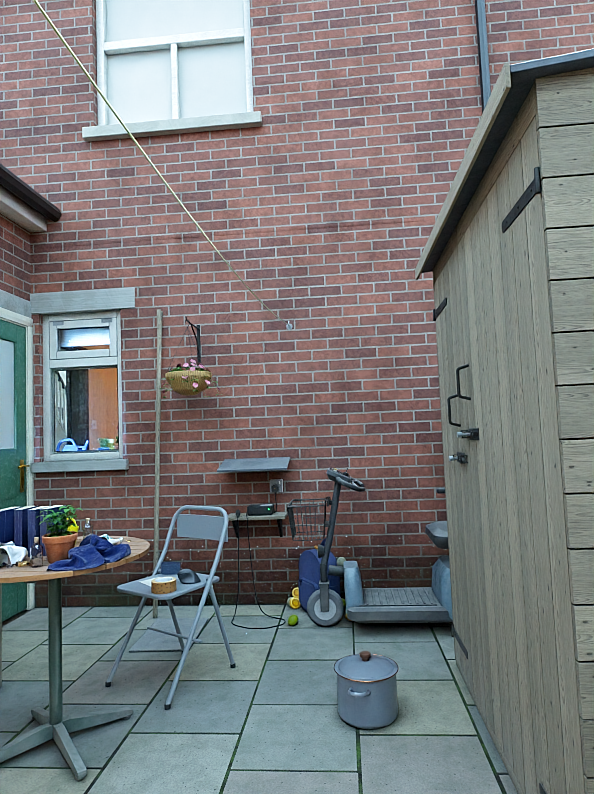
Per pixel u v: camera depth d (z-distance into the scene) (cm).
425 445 363.5
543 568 136.2
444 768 181.8
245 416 375.4
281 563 366.7
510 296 152.5
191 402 379.4
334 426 369.6
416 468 363.0
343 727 209.6
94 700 239.5
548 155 125.3
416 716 215.5
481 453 193.1
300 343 375.4
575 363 121.7
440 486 360.9
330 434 369.5
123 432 382.3
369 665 214.9
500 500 171.8
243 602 367.0
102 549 195.7
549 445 128.4
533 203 131.6
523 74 124.6
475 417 199.5
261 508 354.8
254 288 380.8
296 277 378.7
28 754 199.8
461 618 242.1
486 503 189.3
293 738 203.4
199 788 176.6
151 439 380.2
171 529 288.0
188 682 253.5
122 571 375.8
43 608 376.4
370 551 362.1
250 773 183.3
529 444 142.3
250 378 376.9
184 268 386.2
